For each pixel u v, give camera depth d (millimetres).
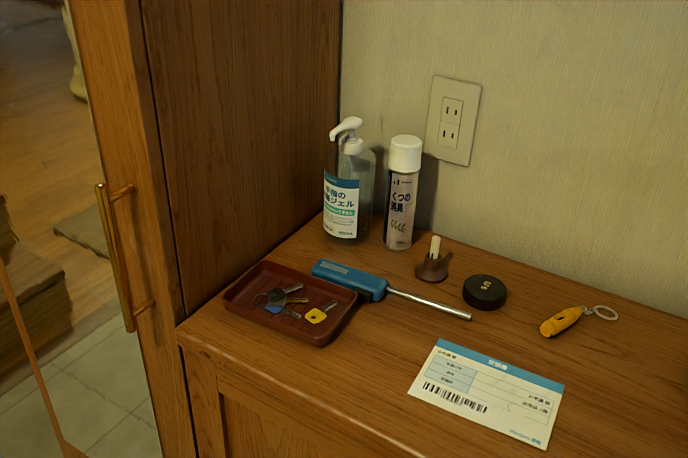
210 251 753
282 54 754
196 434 848
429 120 847
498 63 765
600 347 727
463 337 734
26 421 1685
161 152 631
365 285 780
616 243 792
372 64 861
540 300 798
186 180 673
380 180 949
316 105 863
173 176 653
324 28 818
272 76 750
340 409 635
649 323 767
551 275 845
